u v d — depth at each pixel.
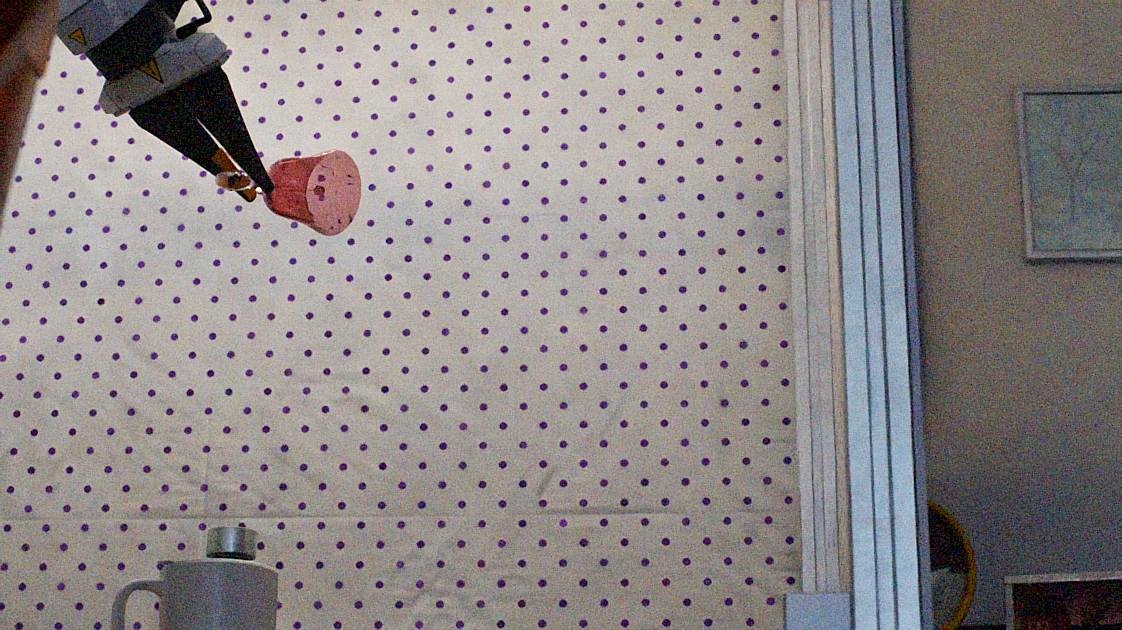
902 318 1.416
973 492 3.256
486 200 2.680
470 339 2.625
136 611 2.555
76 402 2.645
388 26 2.768
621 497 2.546
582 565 2.524
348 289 2.659
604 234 2.652
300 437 2.605
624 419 2.576
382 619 2.526
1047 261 3.363
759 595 2.495
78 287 2.693
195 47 1.617
